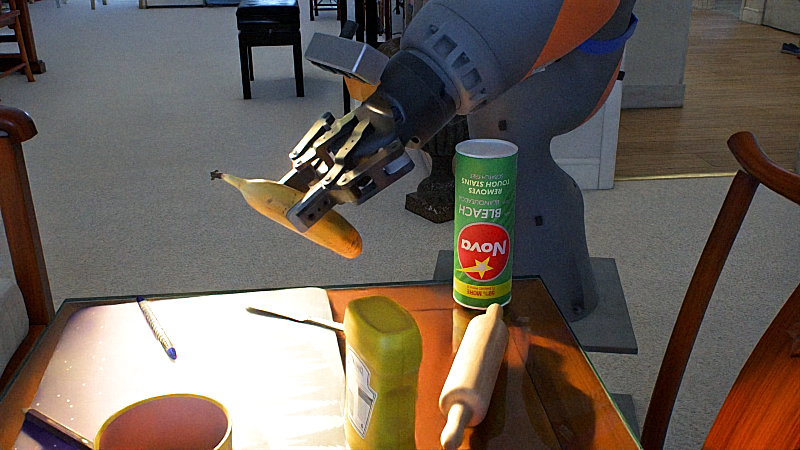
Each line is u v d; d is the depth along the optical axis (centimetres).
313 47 66.1
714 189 288.9
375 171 62.0
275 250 241.8
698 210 269.3
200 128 377.6
